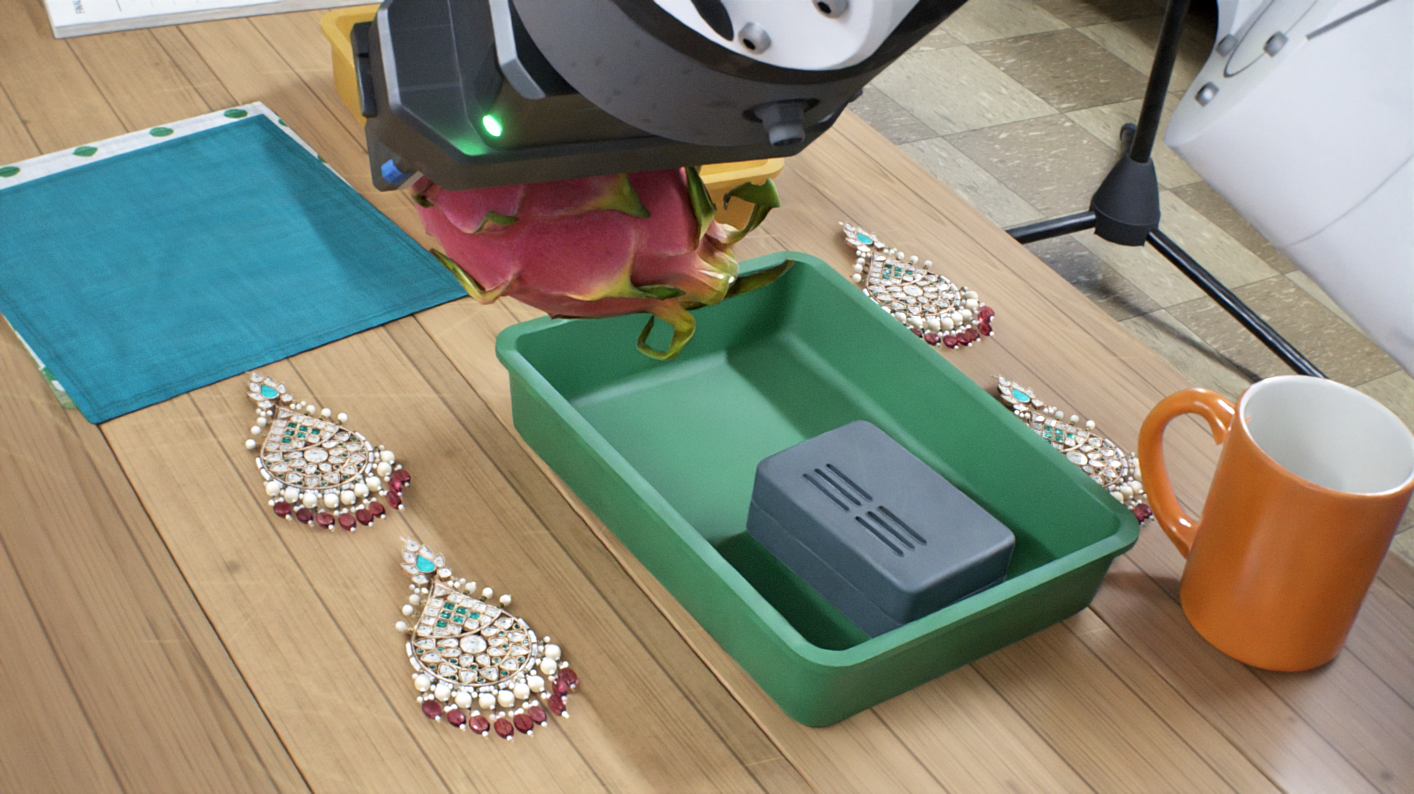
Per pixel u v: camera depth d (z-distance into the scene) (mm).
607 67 383
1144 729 743
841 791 699
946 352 936
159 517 770
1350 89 278
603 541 796
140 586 737
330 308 896
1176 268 2521
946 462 850
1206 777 724
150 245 920
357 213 965
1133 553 830
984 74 2914
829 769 707
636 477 757
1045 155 2726
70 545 749
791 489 769
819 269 896
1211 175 305
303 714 695
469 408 854
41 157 979
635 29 363
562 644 743
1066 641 779
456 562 773
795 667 703
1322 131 283
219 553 758
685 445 846
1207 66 334
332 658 720
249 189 972
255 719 690
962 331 947
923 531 757
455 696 709
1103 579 813
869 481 778
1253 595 758
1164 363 954
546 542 789
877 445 798
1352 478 791
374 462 811
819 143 1090
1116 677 765
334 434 823
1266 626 762
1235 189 303
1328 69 278
